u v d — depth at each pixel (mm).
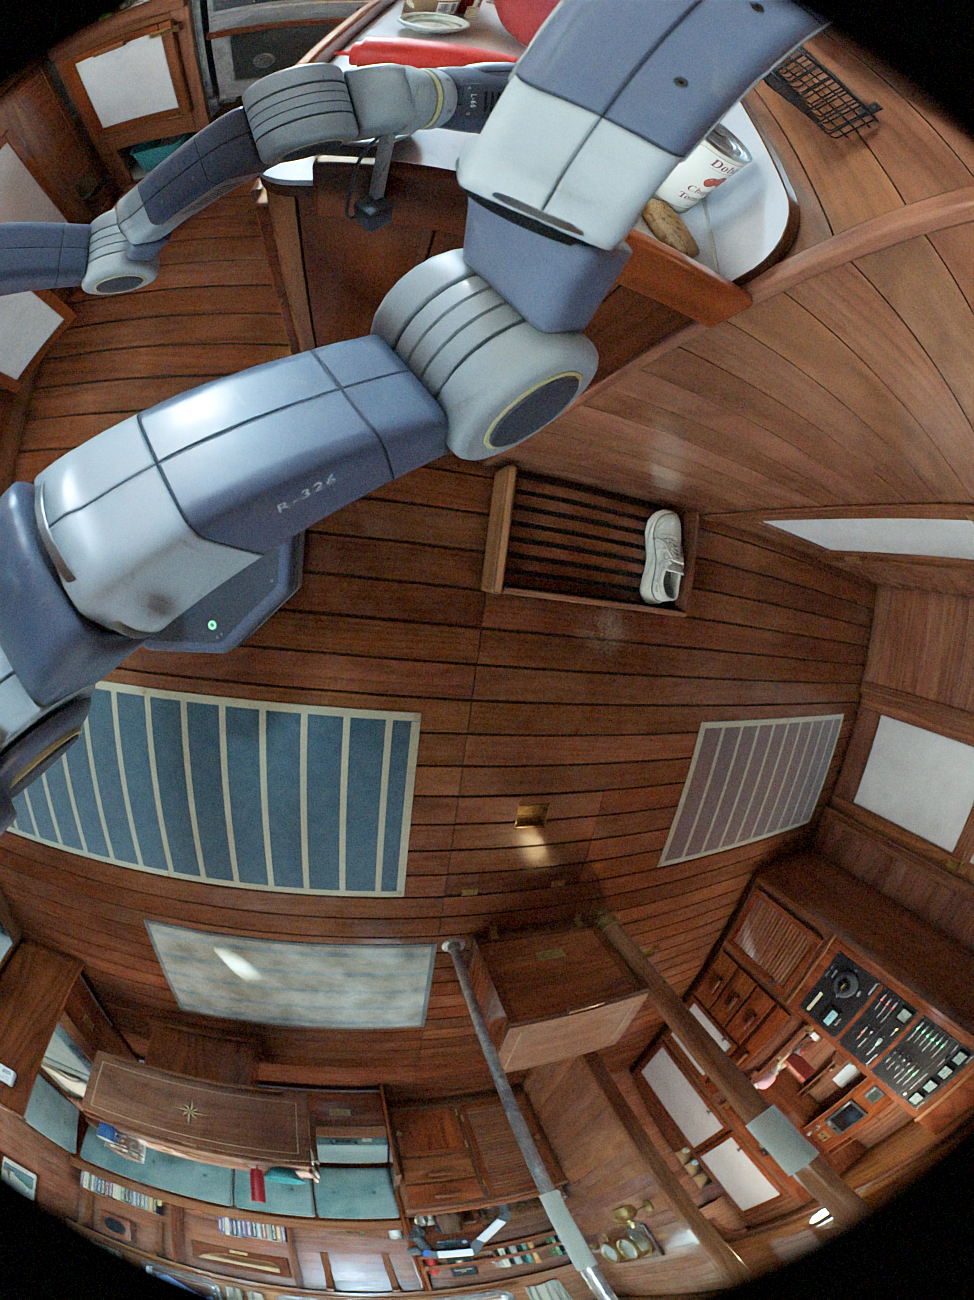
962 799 1070
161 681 1080
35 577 102
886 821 1507
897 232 105
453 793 1332
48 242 161
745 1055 1263
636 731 1456
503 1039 1011
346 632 1185
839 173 119
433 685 1264
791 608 1584
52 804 1016
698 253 284
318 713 1196
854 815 1731
